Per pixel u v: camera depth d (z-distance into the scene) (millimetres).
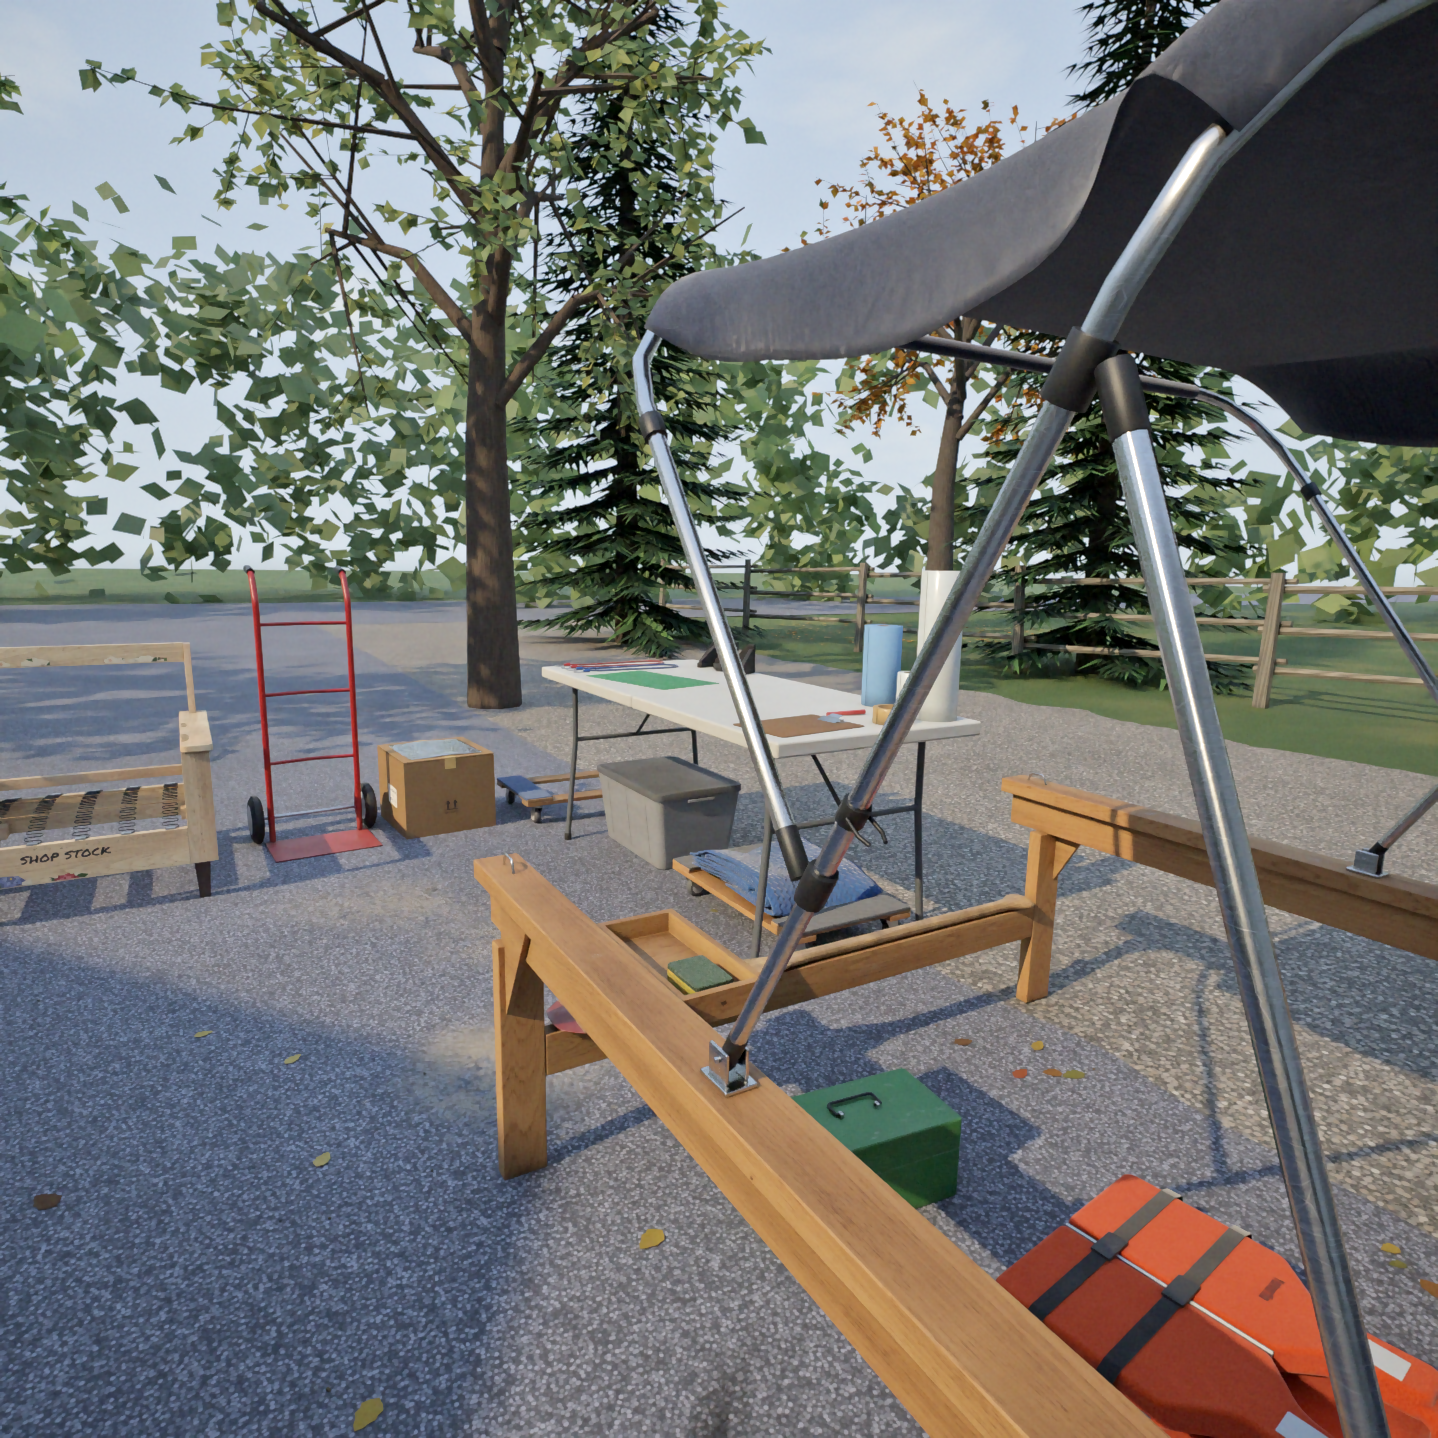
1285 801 4761
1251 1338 1313
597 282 6235
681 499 1034
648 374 1106
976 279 747
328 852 3667
